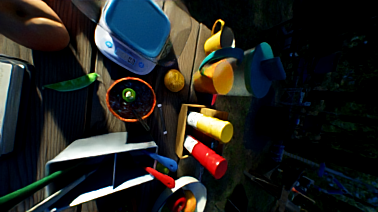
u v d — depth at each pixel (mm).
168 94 322
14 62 163
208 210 1892
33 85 179
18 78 161
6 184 178
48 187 136
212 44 334
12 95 158
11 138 168
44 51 162
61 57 192
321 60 2661
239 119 2023
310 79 5560
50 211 140
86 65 211
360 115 8812
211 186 1827
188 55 341
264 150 3133
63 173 144
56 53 188
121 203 291
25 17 131
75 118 214
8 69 150
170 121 340
